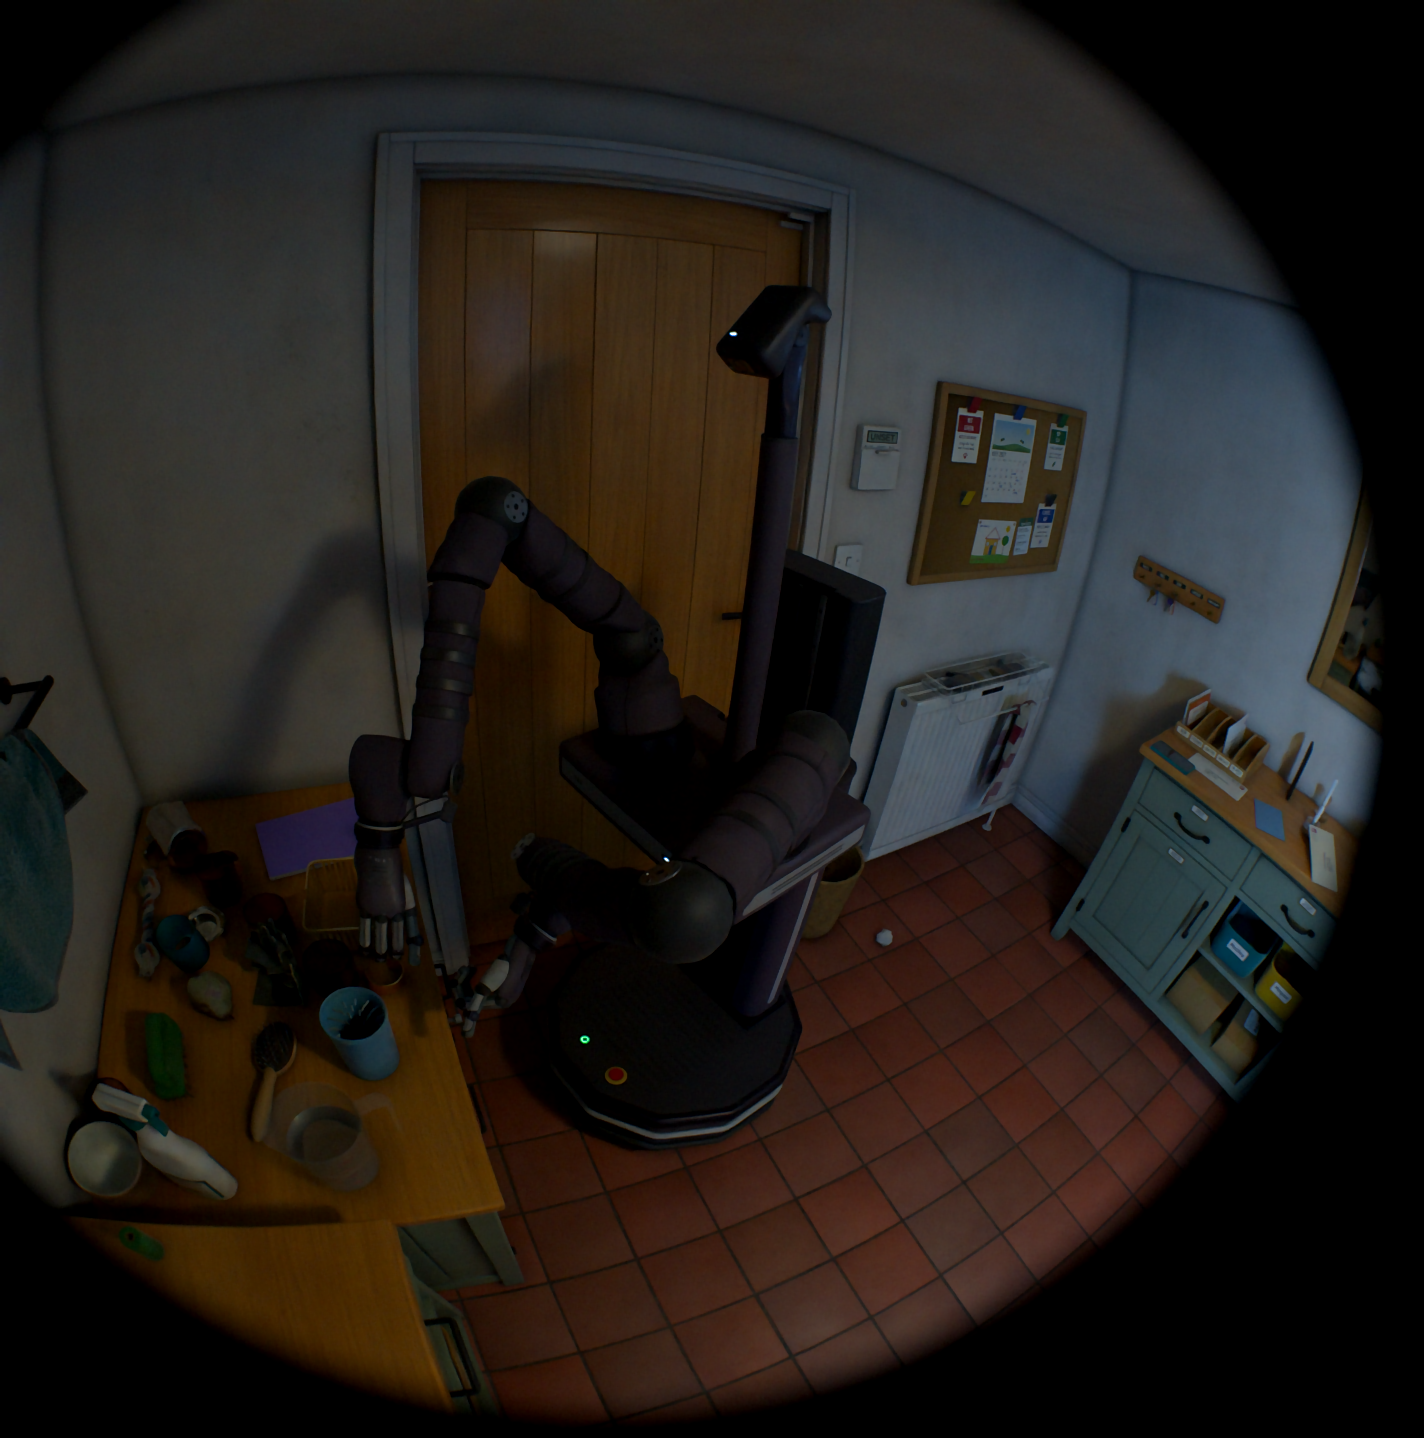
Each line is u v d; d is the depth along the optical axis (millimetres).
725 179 1119
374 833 811
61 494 988
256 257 946
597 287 1237
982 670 1983
